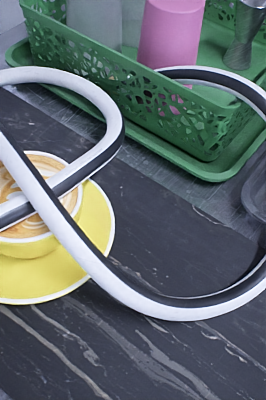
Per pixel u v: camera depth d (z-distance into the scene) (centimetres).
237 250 39.2
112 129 38.5
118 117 40.8
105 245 36.3
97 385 31.2
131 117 48.0
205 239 39.7
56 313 34.4
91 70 47.4
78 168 33.1
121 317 34.5
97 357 32.4
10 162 30.5
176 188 43.7
